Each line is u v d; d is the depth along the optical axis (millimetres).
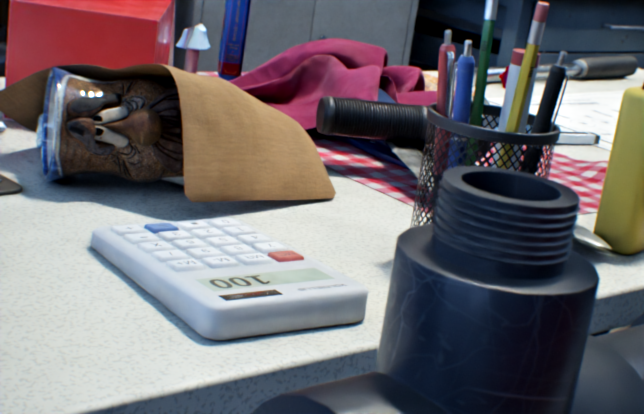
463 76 704
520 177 371
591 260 816
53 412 502
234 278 632
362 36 3224
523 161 709
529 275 345
